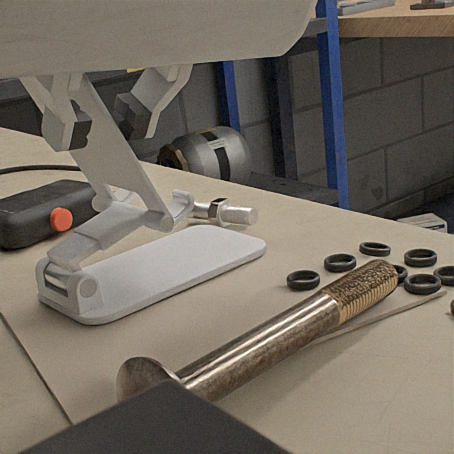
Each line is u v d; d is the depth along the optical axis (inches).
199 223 20.74
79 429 4.38
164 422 4.34
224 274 16.87
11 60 11.29
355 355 13.11
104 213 16.61
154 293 15.75
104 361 13.74
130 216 16.06
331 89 69.01
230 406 12.08
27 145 33.49
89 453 4.15
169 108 79.59
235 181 71.43
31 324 15.61
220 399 11.34
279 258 17.38
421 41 102.53
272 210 21.06
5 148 33.41
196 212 20.41
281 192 73.37
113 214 16.42
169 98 14.46
